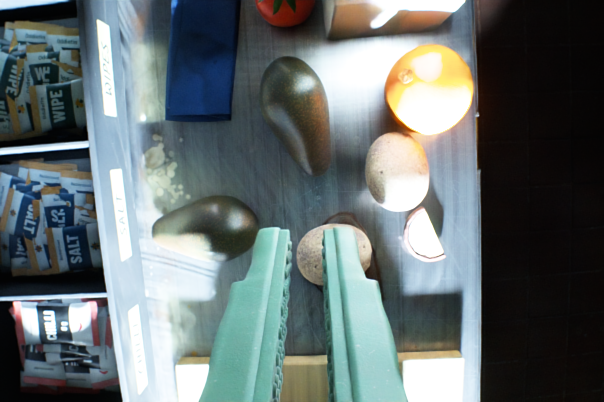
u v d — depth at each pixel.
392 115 0.360
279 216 0.409
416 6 0.321
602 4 1.243
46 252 0.377
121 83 0.385
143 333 0.400
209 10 0.366
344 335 0.089
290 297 0.418
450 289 0.418
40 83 0.358
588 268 1.340
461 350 0.426
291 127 0.340
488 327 1.362
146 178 0.405
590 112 1.281
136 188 0.406
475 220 0.411
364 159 0.403
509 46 1.260
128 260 0.380
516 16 1.248
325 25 0.366
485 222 1.323
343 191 0.406
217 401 0.072
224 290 0.418
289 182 0.405
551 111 1.281
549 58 1.262
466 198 0.408
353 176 0.405
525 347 1.371
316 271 0.355
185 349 0.425
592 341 1.370
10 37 0.364
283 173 0.404
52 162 0.378
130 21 0.388
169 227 0.366
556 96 1.276
